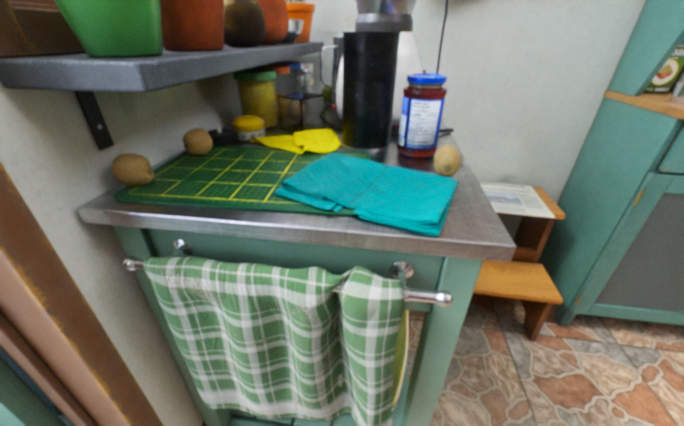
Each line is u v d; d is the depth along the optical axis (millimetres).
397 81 655
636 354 1057
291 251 419
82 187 415
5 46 313
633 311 1051
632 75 905
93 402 498
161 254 462
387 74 522
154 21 329
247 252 433
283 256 426
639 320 1068
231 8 523
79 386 474
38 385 496
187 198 415
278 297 386
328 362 444
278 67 759
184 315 431
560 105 1061
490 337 1116
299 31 820
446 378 983
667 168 798
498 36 986
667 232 896
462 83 1072
